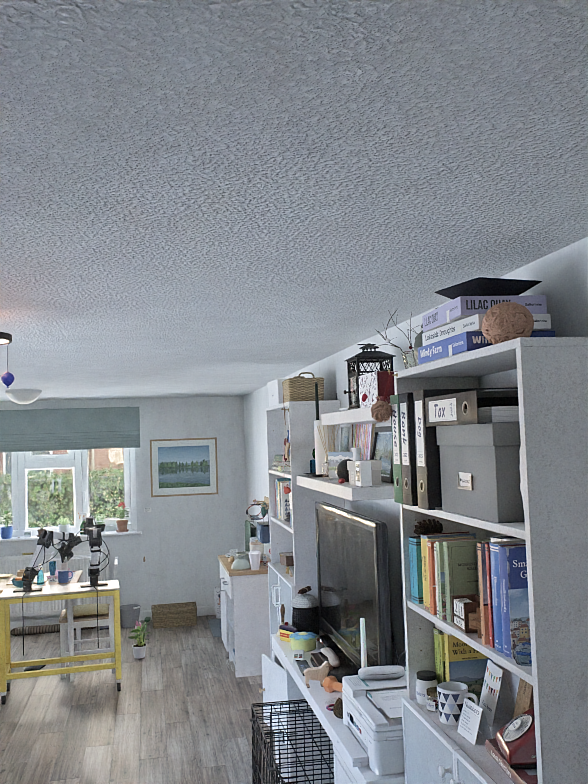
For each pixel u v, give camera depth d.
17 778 4.219
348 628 3.279
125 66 0.901
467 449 1.826
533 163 1.281
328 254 1.878
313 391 4.126
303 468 4.029
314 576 4.006
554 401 1.541
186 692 5.555
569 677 1.512
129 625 7.527
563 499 1.532
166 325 2.948
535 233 1.744
